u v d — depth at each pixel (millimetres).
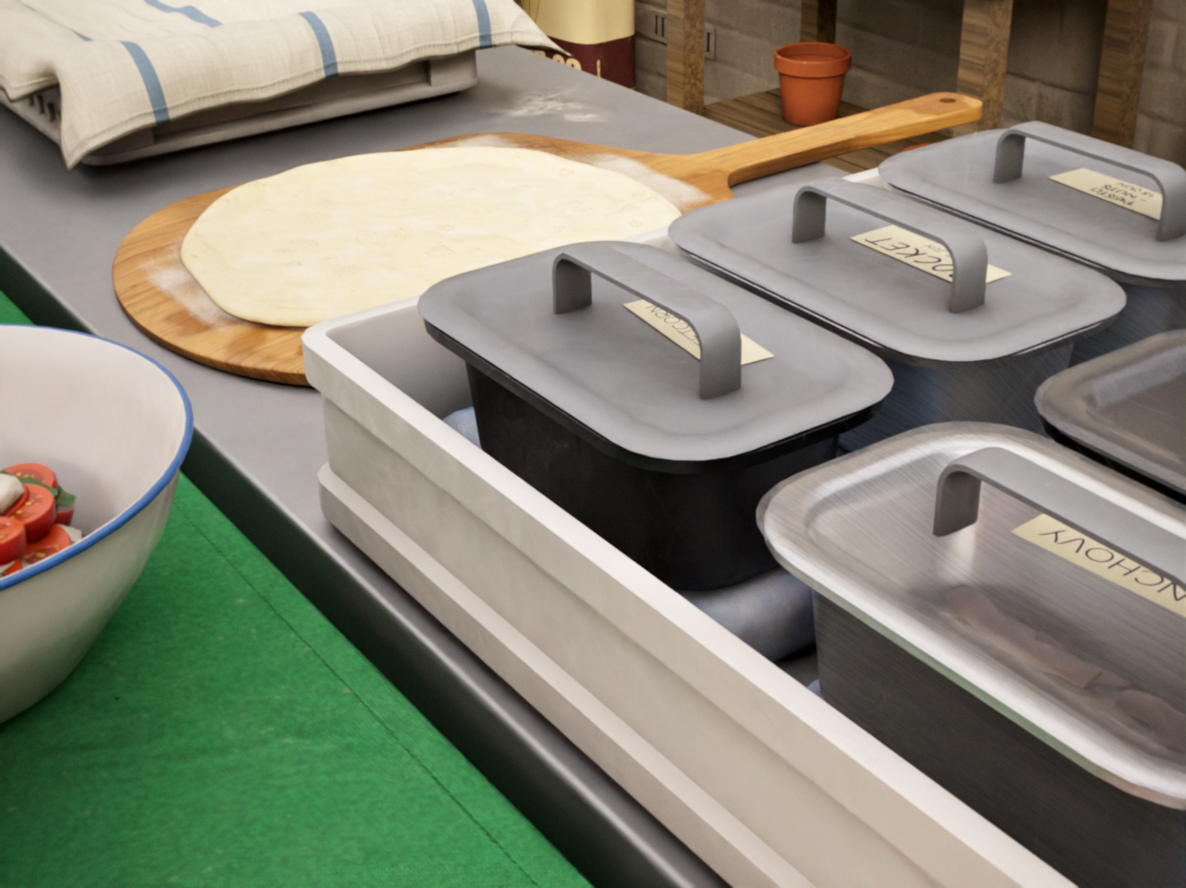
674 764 509
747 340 592
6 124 1190
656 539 547
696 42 2831
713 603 558
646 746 519
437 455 576
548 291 637
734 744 476
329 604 685
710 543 544
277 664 603
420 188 1010
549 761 556
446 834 521
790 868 470
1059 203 708
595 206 971
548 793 560
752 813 479
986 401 594
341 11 1135
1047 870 382
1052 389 546
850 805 428
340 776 547
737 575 556
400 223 955
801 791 454
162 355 840
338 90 1169
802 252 666
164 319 863
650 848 516
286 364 806
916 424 601
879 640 457
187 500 709
